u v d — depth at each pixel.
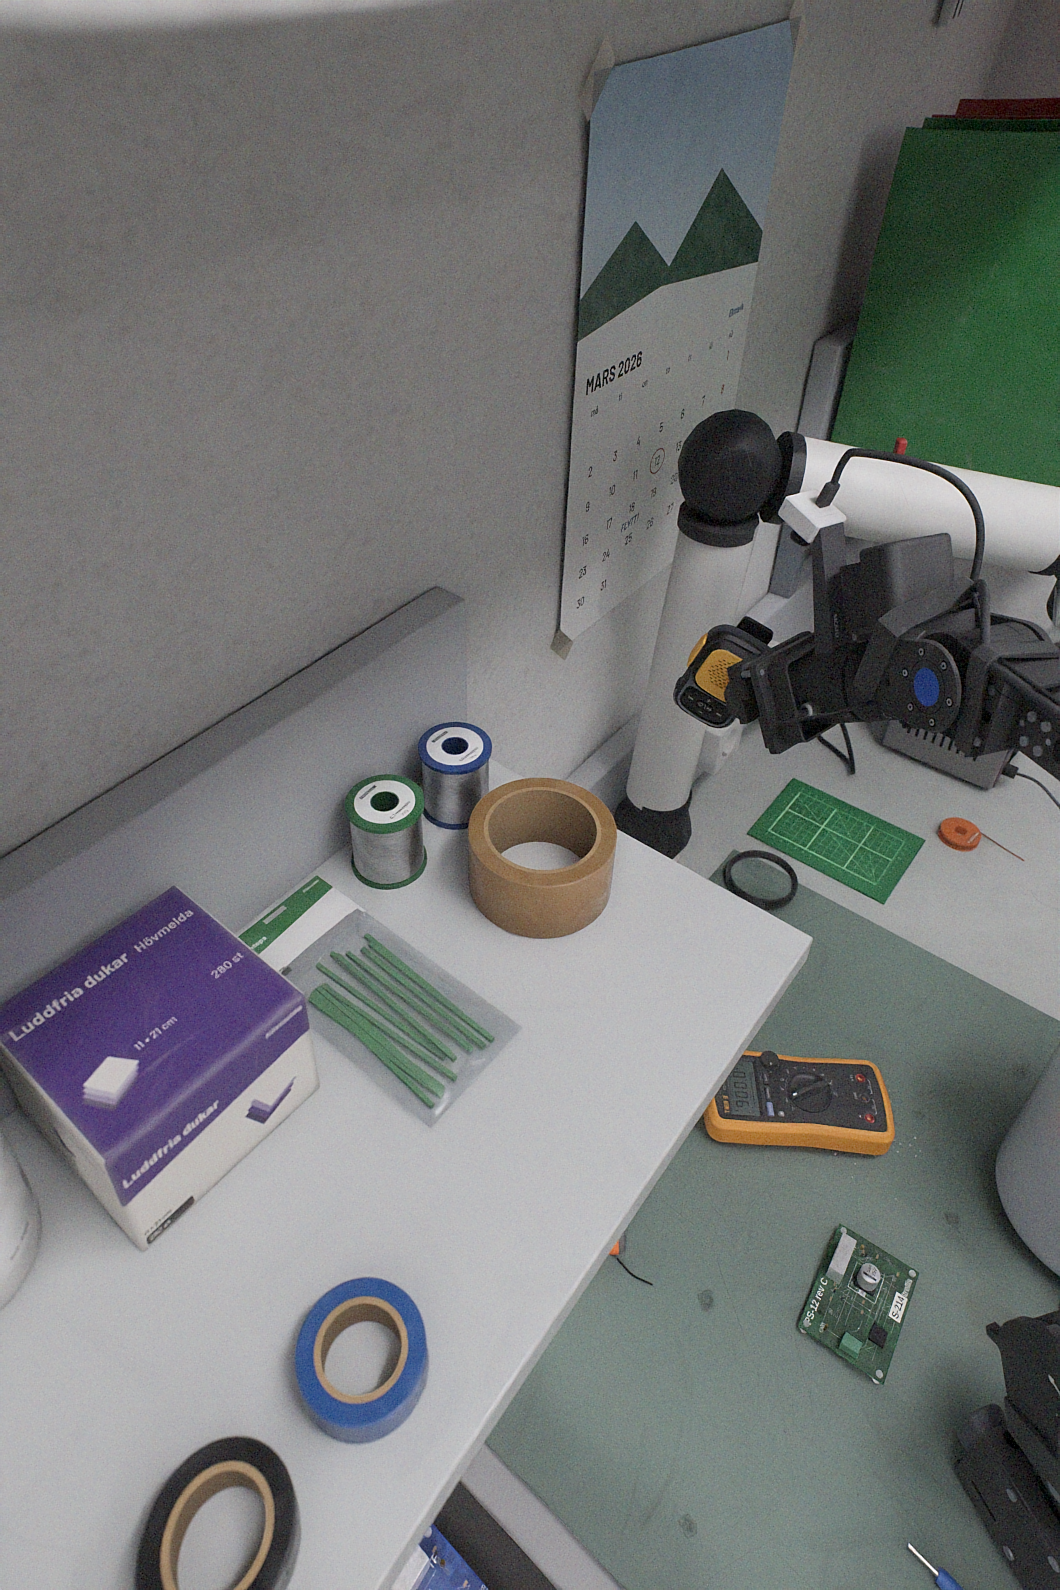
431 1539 0.662
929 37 1.063
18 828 0.541
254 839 0.647
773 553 1.317
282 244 0.528
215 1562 0.426
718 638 0.821
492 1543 0.669
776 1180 0.923
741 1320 0.834
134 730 0.577
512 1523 0.679
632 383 0.854
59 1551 0.431
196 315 0.504
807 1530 0.735
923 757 1.346
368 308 0.593
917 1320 0.837
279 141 0.504
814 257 1.056
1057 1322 0.660
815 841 1.246
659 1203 0.905
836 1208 0.905
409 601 0.734
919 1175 0.929
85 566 0.510
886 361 1.111
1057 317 0.997
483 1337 0.487
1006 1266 0.872
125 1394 0.469
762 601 1.335
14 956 0.530
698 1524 0.735
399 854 0.684
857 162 1.047
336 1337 0.486
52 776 0.545
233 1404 0.466
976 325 1.041
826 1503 0.747
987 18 1.161
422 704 0.740
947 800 1.309
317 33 0.500
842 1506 0.746
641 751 1.020
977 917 1.163
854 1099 0.943
